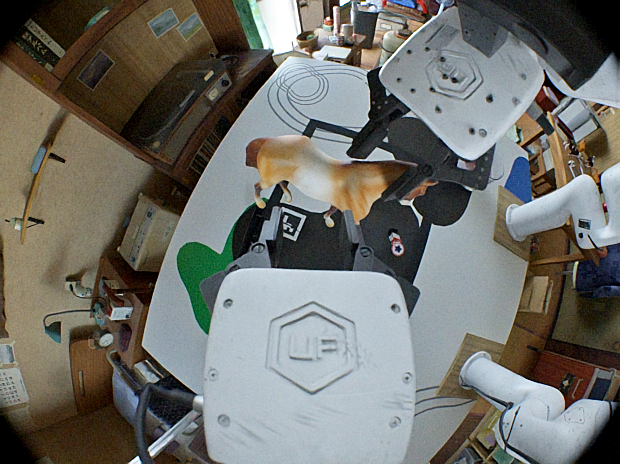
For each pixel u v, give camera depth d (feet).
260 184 0.768
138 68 1.481
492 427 1.919
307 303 0.285
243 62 2.292
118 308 1.753
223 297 0.290
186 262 1.684
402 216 1.536
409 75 0.324
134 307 2.022
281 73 2.030
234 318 0.265
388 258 1.490
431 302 1.374
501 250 1.344
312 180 0.602
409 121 1.698
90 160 1.584
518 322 2.905
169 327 1.584
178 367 1.493
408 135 1.668
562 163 1.385
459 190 1.510
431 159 0.395
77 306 1.805
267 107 1.918
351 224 0.478
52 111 0.714
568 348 1.516
